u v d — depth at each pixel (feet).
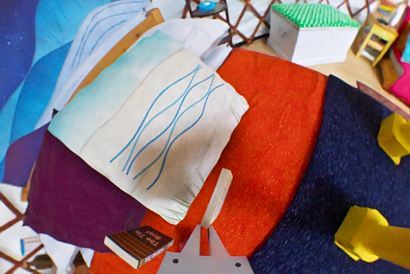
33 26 0.803
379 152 0.828
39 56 1.068
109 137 0.809
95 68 1.872
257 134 1.413
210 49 1.831
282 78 1.558
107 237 0.782
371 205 0.698
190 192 1.018
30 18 0.709
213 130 1.148
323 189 0.960
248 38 4.685
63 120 0.732
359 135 0.989
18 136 1.189
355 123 1.047
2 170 0.966
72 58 1.572
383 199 0.650
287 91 1.484
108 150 0.799
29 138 1.378
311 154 1.164
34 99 1.286
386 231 0.348
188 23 1.663
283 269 0.793
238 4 3.351
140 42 1.044
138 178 0.861
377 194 0.703
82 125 0.746
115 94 0.853
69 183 0.809
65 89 1.695
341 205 0.842
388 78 2.160
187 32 1.584
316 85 1.384
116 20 1.815
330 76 1.340
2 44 0.547
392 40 1.593
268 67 1.683
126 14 1.881
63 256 0.977
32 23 0.769
